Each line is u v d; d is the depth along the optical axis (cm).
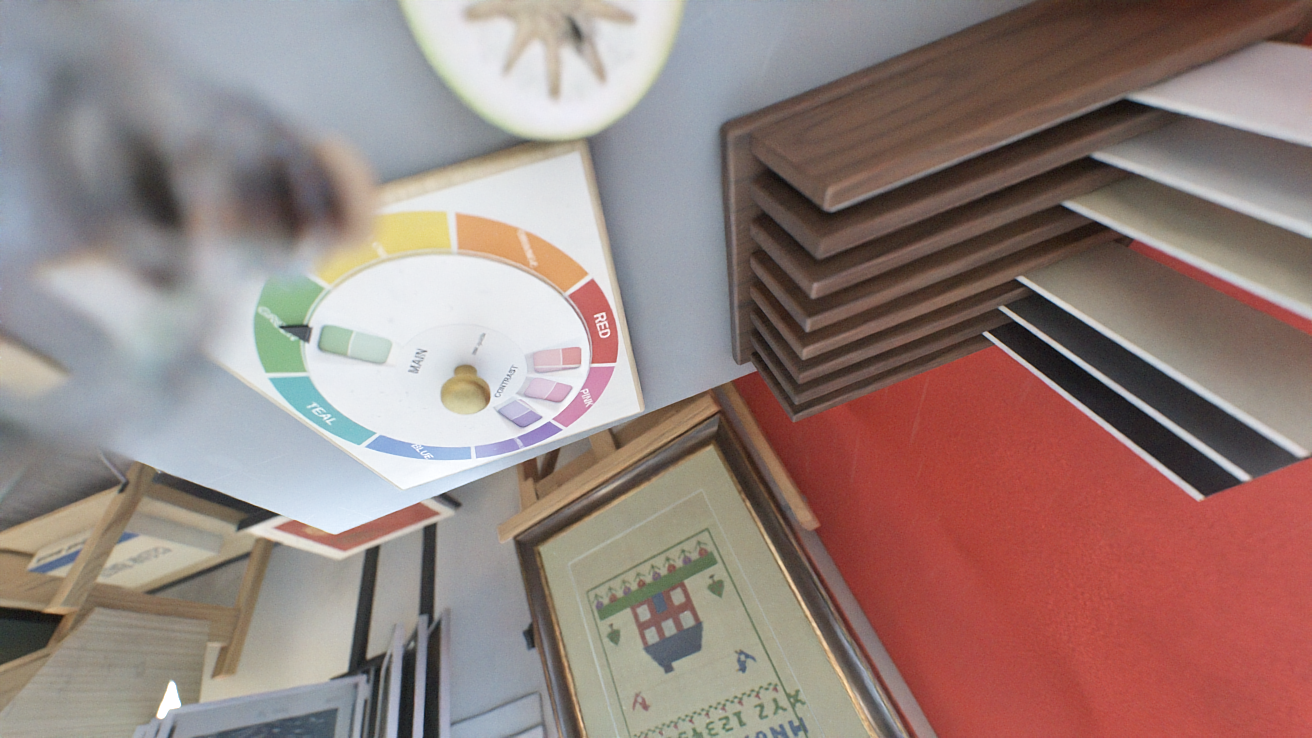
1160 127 17.3
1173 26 15.2
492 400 25.7
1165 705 33.8
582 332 23.7
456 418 26.0
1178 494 27.4
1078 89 14.3
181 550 120.5
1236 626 27.0
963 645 60.1
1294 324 20.1
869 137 15.7
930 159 14.7
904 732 45.8
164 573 126.3
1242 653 27.3
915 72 17.9
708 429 68.7
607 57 12.3
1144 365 20.2
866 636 94.4
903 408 52.7
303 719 90.2
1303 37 15.3
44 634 139.9
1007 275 21.4
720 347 30.8
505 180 16.7
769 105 18.9
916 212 16.3
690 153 19.5
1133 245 24.8
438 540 136.1
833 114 17.4
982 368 38.7
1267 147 15.3
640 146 18.6
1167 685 33.0
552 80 12.6
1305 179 14.1
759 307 26.8
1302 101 13.3
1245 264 15.1
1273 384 16.4
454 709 105.6
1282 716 26.4
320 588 135.9
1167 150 16.4
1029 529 40.5
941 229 17.9
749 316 27.4
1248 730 28.6
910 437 53.6
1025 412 36.1
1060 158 16.4
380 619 124.6
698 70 17.0
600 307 23.0
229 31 12.7
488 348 22.5
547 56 12.1
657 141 18.6
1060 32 16.9
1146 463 28.5
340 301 18.3
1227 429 17.7
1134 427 20.6
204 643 108.3
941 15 18.1
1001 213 17.8
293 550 147.8
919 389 48.4
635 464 72.5
